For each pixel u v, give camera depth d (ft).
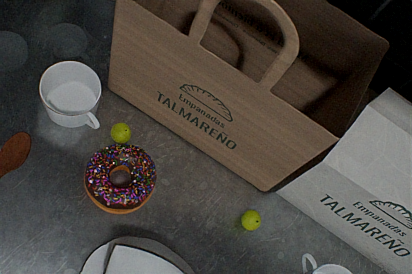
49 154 2.325
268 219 2.475
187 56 1.869
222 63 1.782
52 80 2.366
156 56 1.993
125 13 1.856
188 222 2.371
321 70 2.342
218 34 2.545
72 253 2.195
